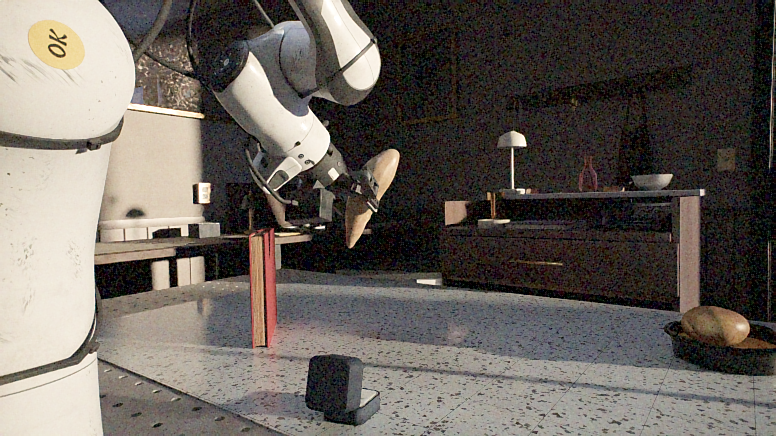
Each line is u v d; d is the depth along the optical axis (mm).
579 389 647
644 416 568
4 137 241
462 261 1556
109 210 2366
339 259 3645
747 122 2364
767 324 963
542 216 1849
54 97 244
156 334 967
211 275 2800
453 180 3408
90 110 260
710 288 2489
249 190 2965
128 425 582
